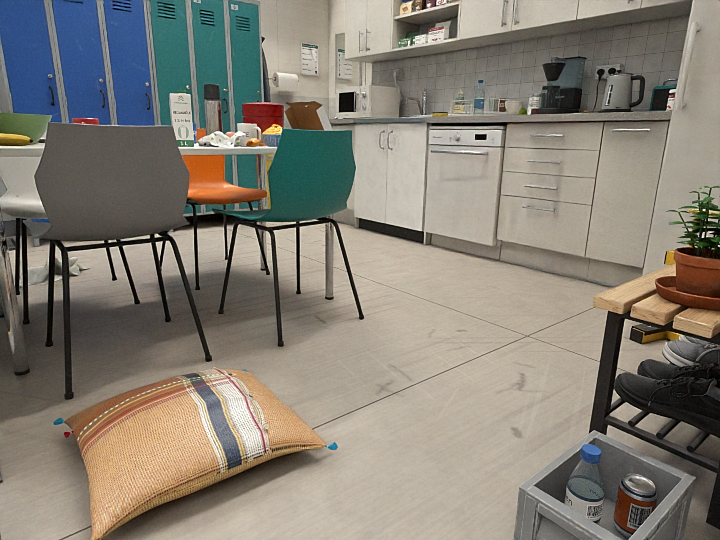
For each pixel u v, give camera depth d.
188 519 1.037
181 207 1.633
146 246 3.449
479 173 3.135
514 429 1.370
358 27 4.195
